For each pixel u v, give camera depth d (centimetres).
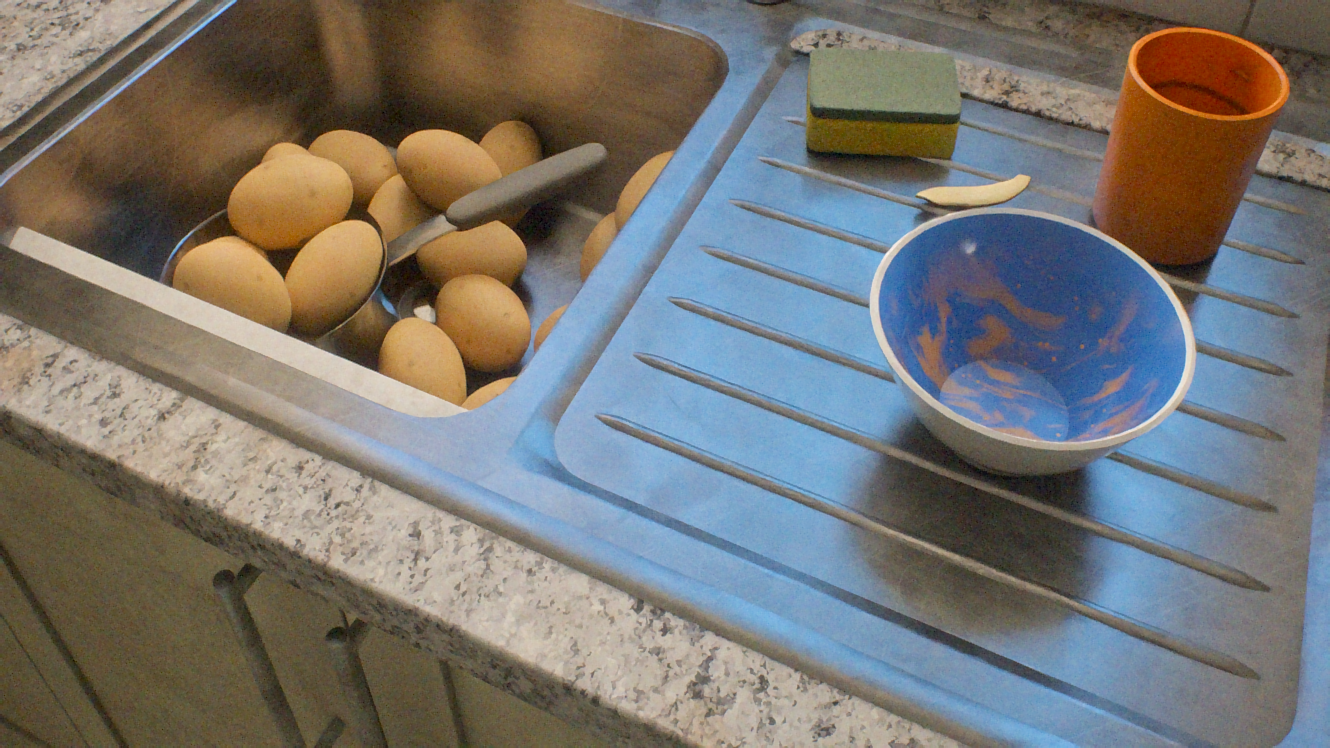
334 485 56.7
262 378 61.3
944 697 48.1
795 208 70.6
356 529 55.0
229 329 68.5
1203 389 60.1
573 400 60.6
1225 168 61.0
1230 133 59.5
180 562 74.9
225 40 87.9
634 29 85.2
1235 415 58.8
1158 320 55.1
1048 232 59.0
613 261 66.8
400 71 98.4
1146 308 55.9
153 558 76.8
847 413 59.6
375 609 53.7
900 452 57.5
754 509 55.7
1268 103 62.4
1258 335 62.5
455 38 93.6
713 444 58.4
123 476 58.3
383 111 101.7
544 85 92.0
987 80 78.4
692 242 68.7
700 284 66.3
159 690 95.0
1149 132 61.6
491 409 59.5
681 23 83.7
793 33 82.5
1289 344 62.0
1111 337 57.5
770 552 54.0
